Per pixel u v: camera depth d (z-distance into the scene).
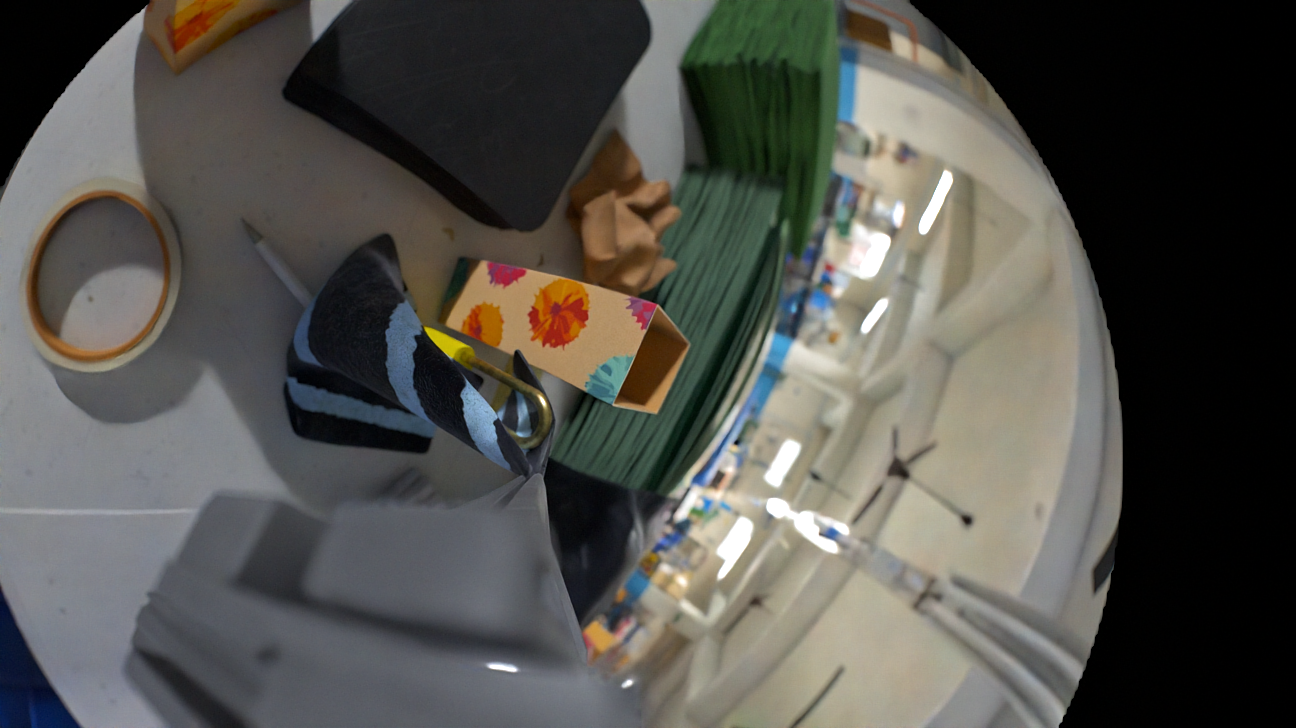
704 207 0.343
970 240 1.738
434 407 0.140
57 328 0.059
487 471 0.386
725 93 0.230
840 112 1.077
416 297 0.213
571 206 0.259
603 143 0.237
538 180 0.184
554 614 0.088
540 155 0.173
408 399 0.145
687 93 0.256
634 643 10.533
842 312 7.349
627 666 10.568
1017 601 0.234
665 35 0.184
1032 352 0.783
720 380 0.401
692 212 0.351
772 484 8.639
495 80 0.123
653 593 7.127
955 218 1.823
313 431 0.193
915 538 2.010
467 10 0.084
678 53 0.209
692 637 6.502
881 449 2.925
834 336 6.063
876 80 0.625
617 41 0.140
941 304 2.245
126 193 0.058
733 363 0.372
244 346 0.147
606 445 0.411
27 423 0.056
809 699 2.192
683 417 0.384
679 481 0.434
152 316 0.096
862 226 4.511
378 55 0.082
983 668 0.256
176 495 0.147
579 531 0.393
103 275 0.071
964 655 0.335
